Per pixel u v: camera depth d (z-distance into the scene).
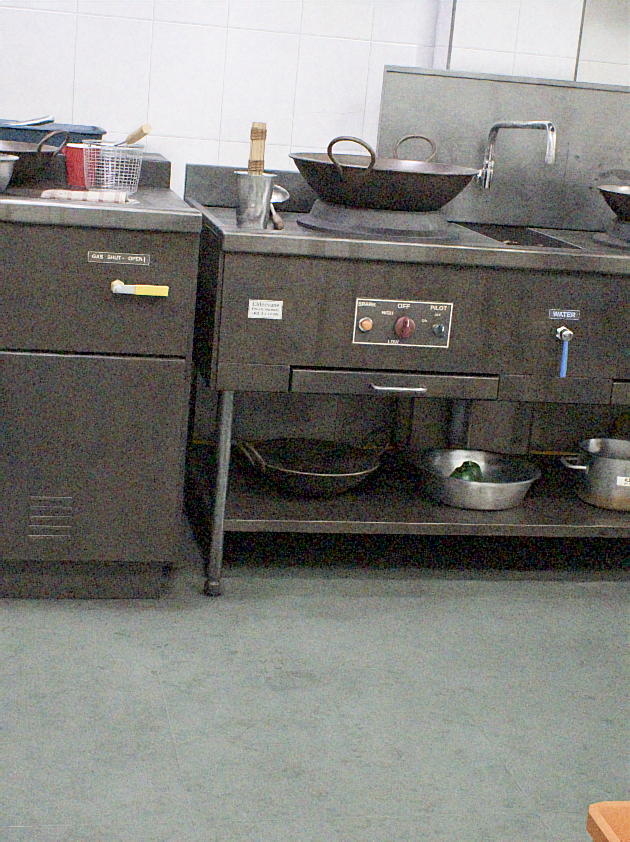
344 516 3.393
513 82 3.834
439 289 3.222
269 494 3.515
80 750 2.550
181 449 3.161
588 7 4.028
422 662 3.065
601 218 3.988
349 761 2.597
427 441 4.101
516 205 3.929
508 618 3.362
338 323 3.195
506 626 3.311
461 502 3.522
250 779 2.500
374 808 2.438
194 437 4.116
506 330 3.279
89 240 2.999
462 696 2.913
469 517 3.471
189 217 3.011
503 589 3.552
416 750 2.662
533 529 3.459
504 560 3.770
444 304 3.232
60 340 3.040
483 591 3.526
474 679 3.001
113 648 2.998
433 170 3.590
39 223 2.958
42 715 2.670
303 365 3.204
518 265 3.227
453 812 2.448
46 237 2.980
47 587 3.230
